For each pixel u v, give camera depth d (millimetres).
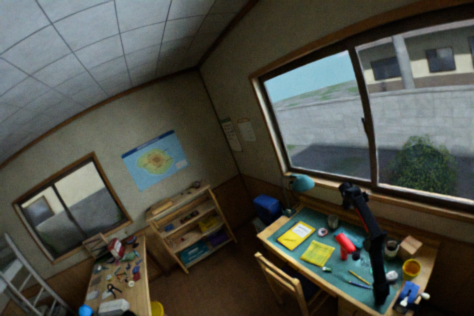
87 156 1707
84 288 1662
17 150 1185
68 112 1388
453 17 232
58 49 565
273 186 2021
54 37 474
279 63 1126
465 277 374
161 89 2064
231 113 2077
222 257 2274
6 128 727
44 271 1367
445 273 512
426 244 629
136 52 1122
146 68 1530
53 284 1415
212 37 1466
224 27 1331
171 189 2245
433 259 528
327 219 1277
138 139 1999
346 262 863
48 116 1143
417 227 694
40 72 604
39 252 1359
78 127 1629
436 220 574
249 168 2355
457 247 449
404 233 771
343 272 813
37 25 340
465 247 402
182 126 2243
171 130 2181
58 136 1509
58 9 355
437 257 573
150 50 1206
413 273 544
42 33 397
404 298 418
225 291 1718
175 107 2175
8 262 957
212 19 1115
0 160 1000
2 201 1089
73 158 1627
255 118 1717
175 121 2194
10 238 1121
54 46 525
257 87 1505
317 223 1288
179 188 2295
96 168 1803
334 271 849
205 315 1466
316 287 1002
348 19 609
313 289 997
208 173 2469
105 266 1606
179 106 2197
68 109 1326
